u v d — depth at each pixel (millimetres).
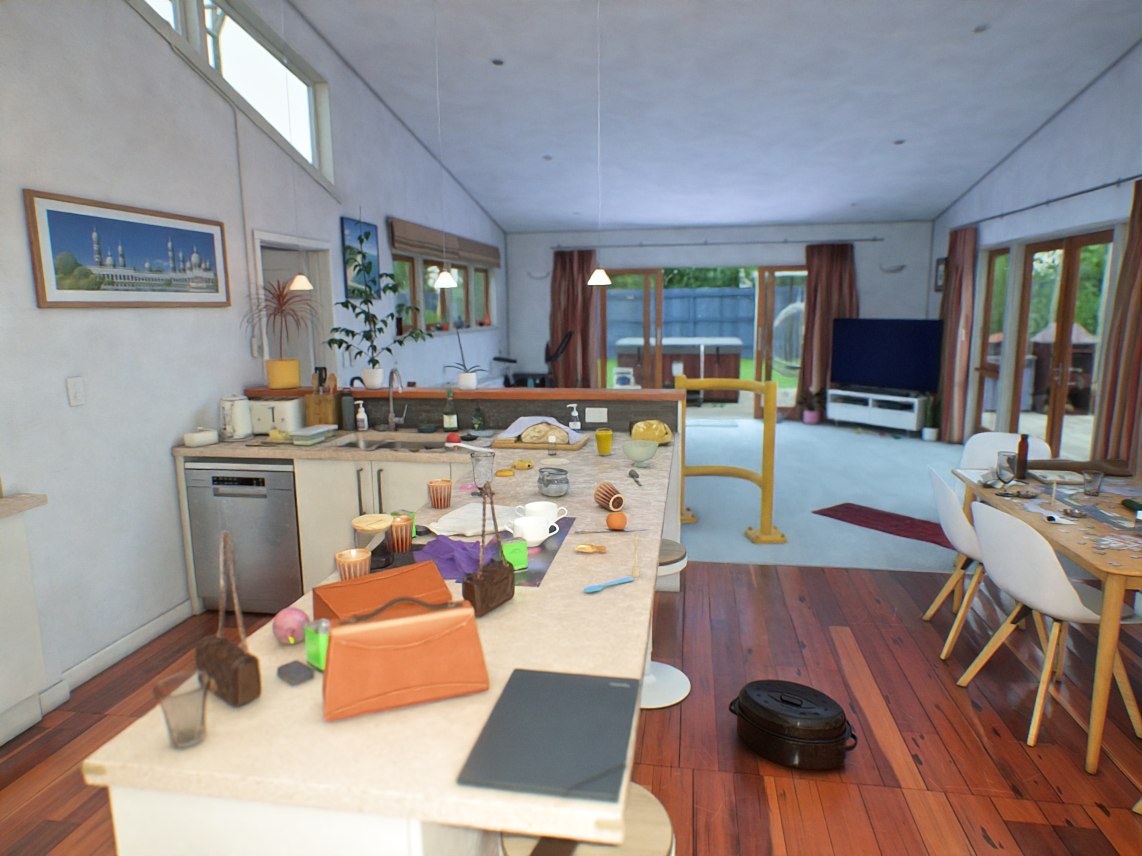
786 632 3535
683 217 9187
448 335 7790
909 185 7869
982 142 6684
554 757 1099
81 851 2160
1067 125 5889
